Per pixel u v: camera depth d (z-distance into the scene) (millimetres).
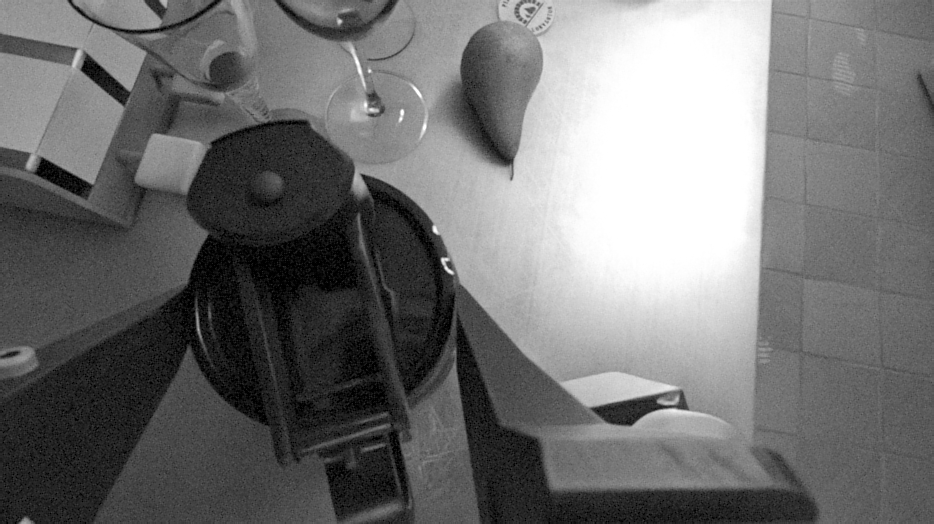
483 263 354
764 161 381
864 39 1488
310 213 97
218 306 122
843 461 1193
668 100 391
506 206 365
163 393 114
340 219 104
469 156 373
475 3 407
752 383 340
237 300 123
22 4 291
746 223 368
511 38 331
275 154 100
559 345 341
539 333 343
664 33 406
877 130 1417
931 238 1340
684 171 376
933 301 1300
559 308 348
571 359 339
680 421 158
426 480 318
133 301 339
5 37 286
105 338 96
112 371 98
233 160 100
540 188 369
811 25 1494
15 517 81
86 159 302
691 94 393
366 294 108
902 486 1184
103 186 324
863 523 1162
